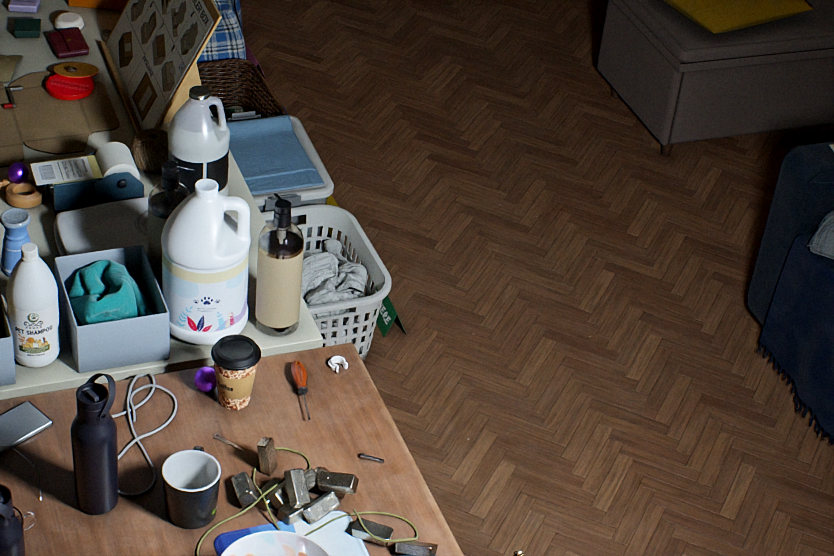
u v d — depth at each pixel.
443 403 3.984
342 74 5.186
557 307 4.325
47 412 2.742
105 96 3.548
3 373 2.767
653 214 4.713
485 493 3.748
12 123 3.433
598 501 3.758
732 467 3.886
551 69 5.330
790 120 5.001
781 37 4.785
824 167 3.884
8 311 2.770
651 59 4.848
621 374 4.128
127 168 3.184
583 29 5.572
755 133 5.129
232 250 2.821
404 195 4.677
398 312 4.250
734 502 3.790
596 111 5.144
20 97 3.518
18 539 2.292
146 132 3.325
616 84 5.088
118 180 3.182
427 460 3.819
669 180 4.864
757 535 3.708
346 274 4.066
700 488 3.819
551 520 3.696
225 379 2.740
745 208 4.782
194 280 2.818
